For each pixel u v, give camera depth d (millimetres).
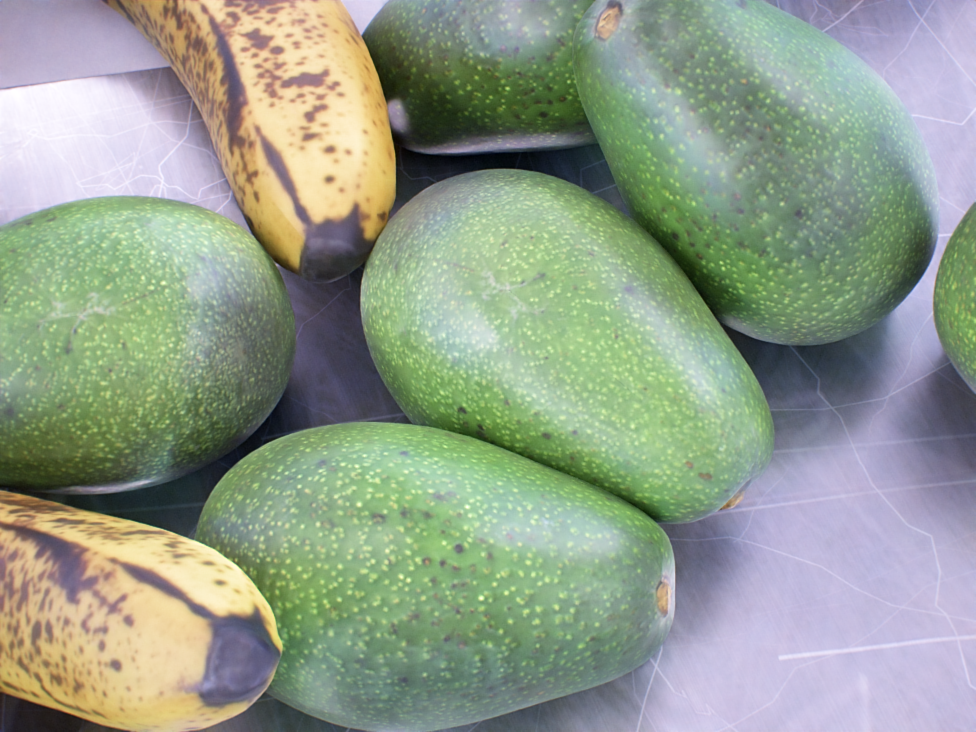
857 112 418
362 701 389
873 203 418
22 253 412
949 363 461
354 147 430
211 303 412
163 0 464
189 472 428
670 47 411
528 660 389
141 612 354
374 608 381
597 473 406
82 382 404
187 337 409
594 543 394
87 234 413
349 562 382
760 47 415
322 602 382
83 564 365
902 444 452
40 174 486
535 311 403
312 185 425
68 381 404
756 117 411
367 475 389
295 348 434
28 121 493
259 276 421
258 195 430
